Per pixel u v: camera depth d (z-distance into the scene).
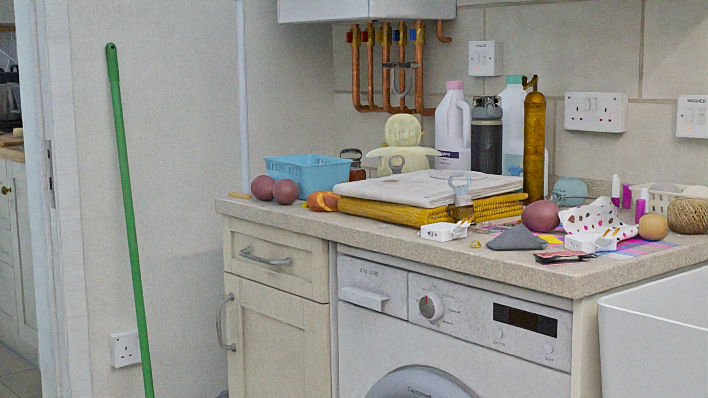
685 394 1.217
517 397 1.484
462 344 1.572
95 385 2.325
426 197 1.661
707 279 1.523
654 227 1.521
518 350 1.465
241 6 2.258
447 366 1.608
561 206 1.757
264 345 2.056
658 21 1.844
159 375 2.443
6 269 3.524
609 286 1.370
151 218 2.373
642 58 1.883
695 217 1.577
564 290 1.332
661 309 1.435
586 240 1.456
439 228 1.584
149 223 2.371
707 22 1.762
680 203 1.599
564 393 1.405
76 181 2.213
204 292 2.505
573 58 2.019
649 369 1.255
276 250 1.972
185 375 2.496
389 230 1.678
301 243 1.880
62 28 2.147
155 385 2.439
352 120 2.661
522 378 1.470
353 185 1.820
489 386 1.532
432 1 2.216
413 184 1.815
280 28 2.567
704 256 1.545
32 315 3.366
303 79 2.640
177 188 2.413
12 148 3.296
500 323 1.490
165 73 2.351
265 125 2.572
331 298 1.856
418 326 1.660
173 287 2.440
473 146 1.967
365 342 1.788
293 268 1.928
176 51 2.364
